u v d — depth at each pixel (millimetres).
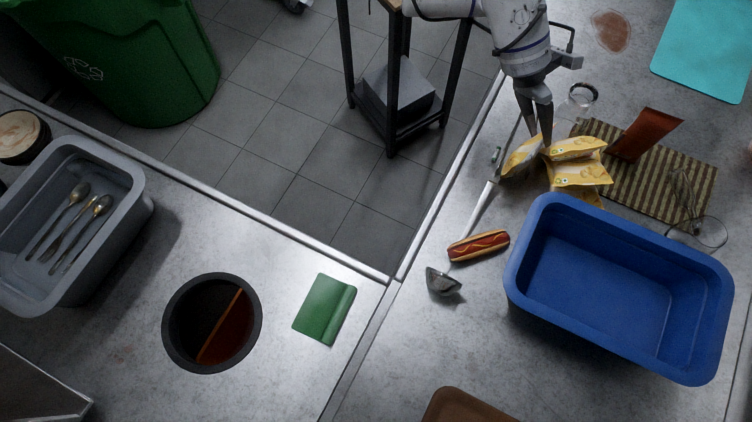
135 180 916
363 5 2392
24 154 1005
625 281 944
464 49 1609
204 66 2031
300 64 2252
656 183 1027
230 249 993
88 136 1112
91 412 873
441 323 924
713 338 777
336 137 2088
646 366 762
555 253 970
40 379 848
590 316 918
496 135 1087
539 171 1049
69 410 827
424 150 2053
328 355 905
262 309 942
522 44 781
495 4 752
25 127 1063
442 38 2297
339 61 2254
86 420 868
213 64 2131
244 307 1496
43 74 2134
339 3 1544
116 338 925
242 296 1446
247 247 994
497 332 914
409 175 2007
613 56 1170
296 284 960
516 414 856
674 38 1185
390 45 1371
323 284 957
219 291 1582
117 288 965
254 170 2033
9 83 1915
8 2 1315
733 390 857
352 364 897
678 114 1100
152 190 1051
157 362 906
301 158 2051
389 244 1889
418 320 927
